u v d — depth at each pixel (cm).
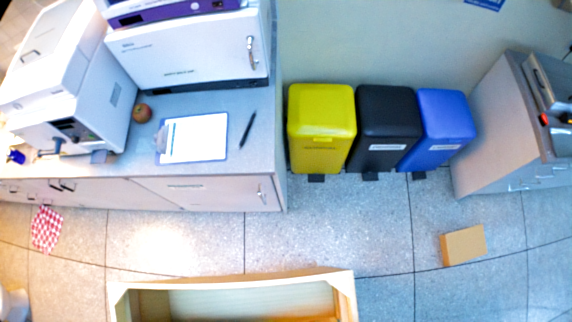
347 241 162.5
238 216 168.1
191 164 82.8
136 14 54.6
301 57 124.5
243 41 67.9
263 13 68.5
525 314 138.8
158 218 168.0
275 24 99.5
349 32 108.1
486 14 86.2
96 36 60.9
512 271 150.3
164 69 75.6
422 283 152.8
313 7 95.3
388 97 127.6
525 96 94.0
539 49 96.4
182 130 85.9
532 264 150.3
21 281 149.2
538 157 89.8
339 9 96.0
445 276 153.3
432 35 104.8
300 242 162.9
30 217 167.4
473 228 153.8
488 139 128.4
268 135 85.1
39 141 67.9
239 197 124.8
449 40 106.1
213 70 78.7
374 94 128.1
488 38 99.6
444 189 170.4
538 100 88.4
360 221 165.9
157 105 89.6
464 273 153.0
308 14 98.9
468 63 119.5
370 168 165.3
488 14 85.9
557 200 163.9
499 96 114.4
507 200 166.3
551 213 161.0
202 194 119.2
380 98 127.4
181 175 83.0
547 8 70.5
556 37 84.1
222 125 86.0
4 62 85.3
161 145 83.3
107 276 155.5
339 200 170.0
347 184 172.9
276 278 82.8
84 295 150.3
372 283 154.4
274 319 110.2
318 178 170.1
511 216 162.6
